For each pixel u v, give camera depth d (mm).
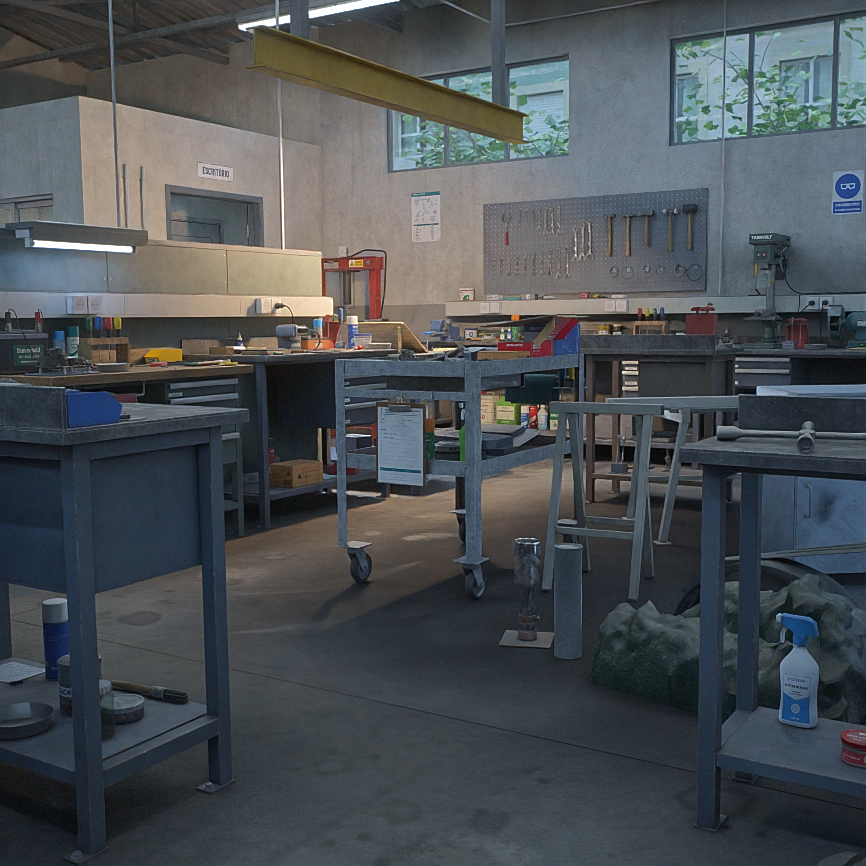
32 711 2460
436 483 7019
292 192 9443
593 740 2743
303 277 6542
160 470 2331
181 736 2366
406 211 9326
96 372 4549
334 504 6262
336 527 5571
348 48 9486
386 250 9476
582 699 3037
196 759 2648
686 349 5800
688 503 6183
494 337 8390
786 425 2433
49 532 2205
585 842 2212
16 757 2269
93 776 2161
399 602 4091
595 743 2723
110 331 5087
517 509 6042
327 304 6595
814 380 7633
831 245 7485
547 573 4220
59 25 10361
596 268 8435
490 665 3341
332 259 9334
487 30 8743
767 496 4477
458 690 3120
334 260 9323
